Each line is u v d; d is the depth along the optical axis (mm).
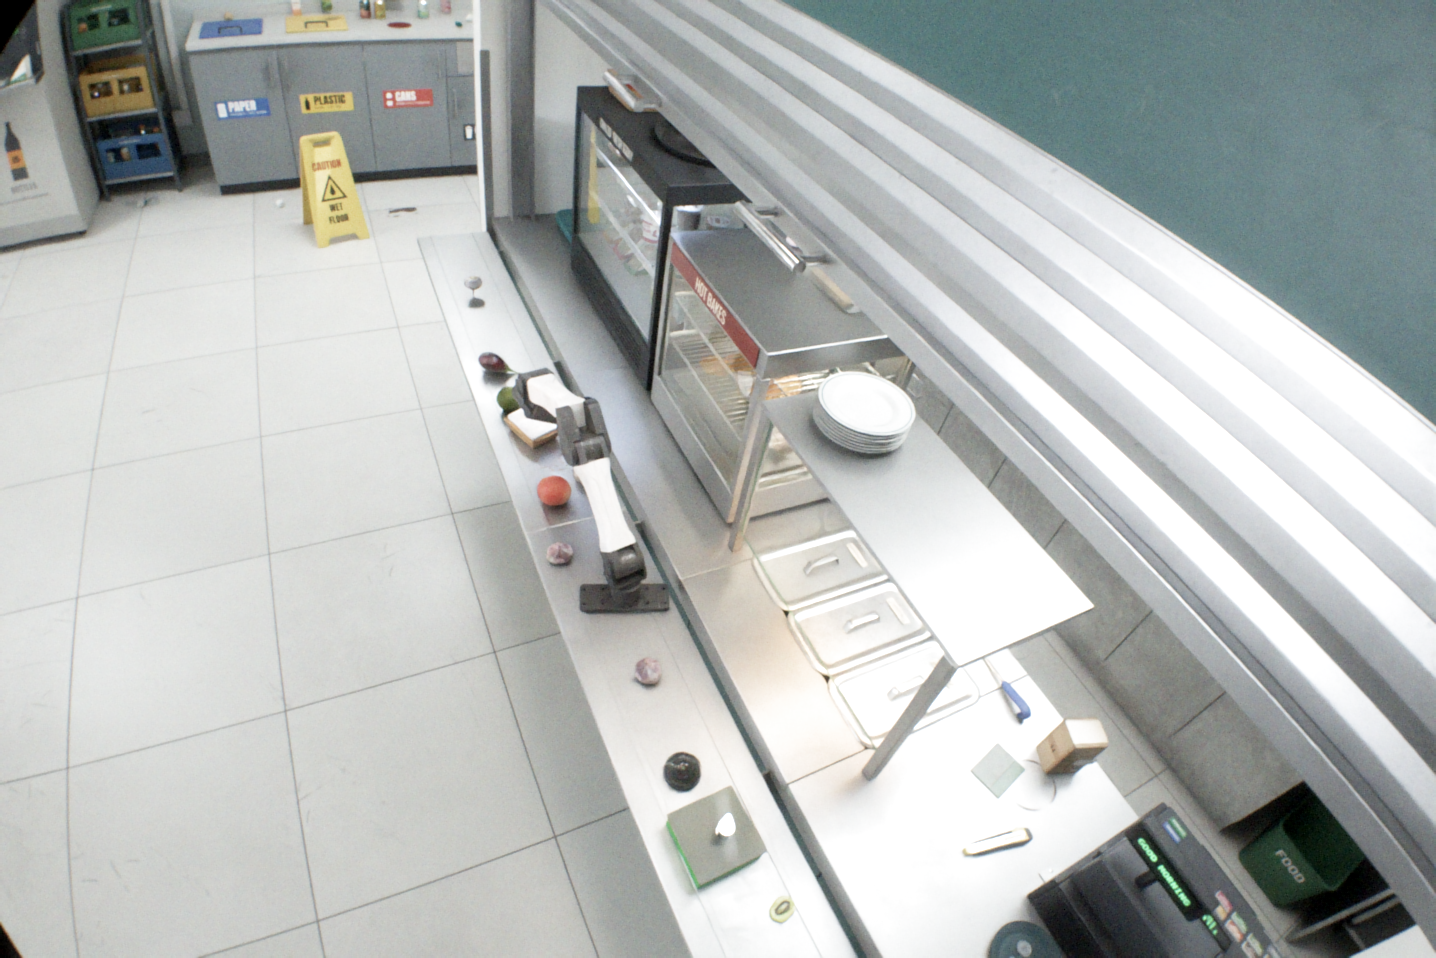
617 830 2096
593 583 1671
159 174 4046
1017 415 787
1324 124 379
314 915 1778
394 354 3417
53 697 1999
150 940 1630
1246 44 405
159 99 3882
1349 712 532
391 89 4217
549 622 2548
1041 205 720
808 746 1421
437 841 1979
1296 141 396
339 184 3872
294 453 2880
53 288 3349
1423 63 319
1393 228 361
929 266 859
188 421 2894
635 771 1383
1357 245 381
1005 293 765
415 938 1795
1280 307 431
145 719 2030
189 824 1859
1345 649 528
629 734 1430
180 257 3698
